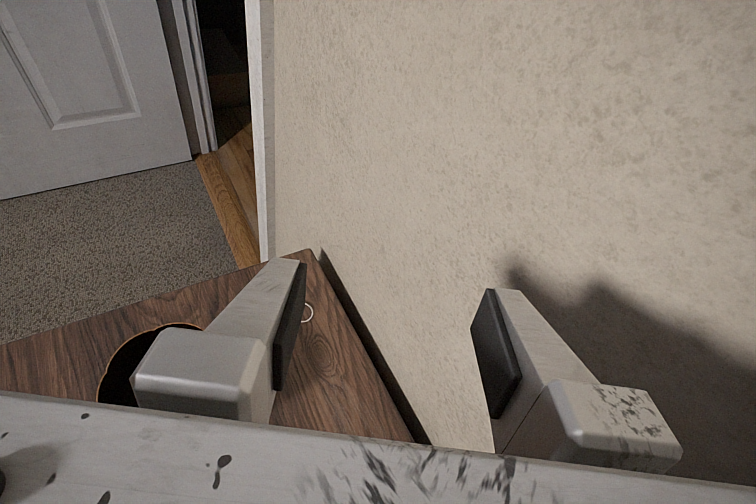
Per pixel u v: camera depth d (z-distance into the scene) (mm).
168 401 56
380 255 317
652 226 130
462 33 176
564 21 135
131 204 1381
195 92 1376
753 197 105
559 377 70
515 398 78
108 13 1054
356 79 270
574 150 146
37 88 1105
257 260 1327
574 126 143
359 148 295
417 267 271
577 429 57
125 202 1381
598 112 134
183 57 1267
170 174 1498
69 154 1285
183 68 1304
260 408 66
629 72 123
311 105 352
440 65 195
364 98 268
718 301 119
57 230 1266
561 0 134
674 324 132
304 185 435
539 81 150
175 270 1255
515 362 78
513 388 78
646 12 114
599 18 126
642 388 150
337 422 320
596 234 148
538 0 141
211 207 1436
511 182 176
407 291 294
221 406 56
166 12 1157
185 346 60
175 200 1426
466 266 223
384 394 341
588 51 131
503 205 185
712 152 110
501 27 158
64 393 298
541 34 144
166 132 1403
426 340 290
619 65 124
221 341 62
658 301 135
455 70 187
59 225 1279
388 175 269
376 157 277
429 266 257
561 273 167
